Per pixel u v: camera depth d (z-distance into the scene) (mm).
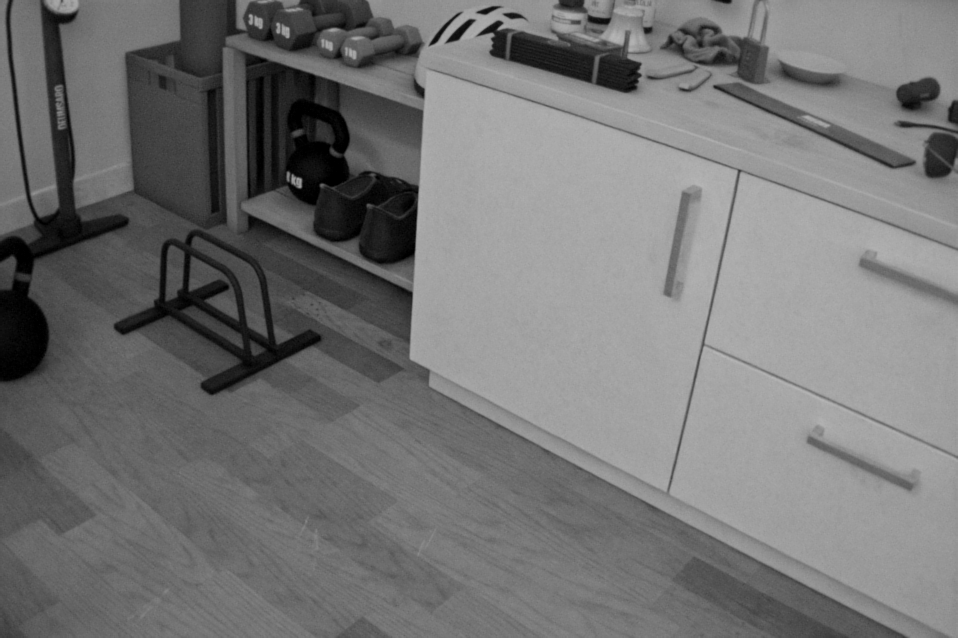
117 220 2114
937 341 1039
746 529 1297
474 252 1437
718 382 1247
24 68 1955
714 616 1276
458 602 1270
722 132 1156
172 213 2200
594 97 1227
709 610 1286
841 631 1261
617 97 1236
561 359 1403
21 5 1892
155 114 2115
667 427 1324
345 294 1942
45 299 1835
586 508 1451
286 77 2274
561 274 1349
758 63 1344
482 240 1419
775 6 1524
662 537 1407
